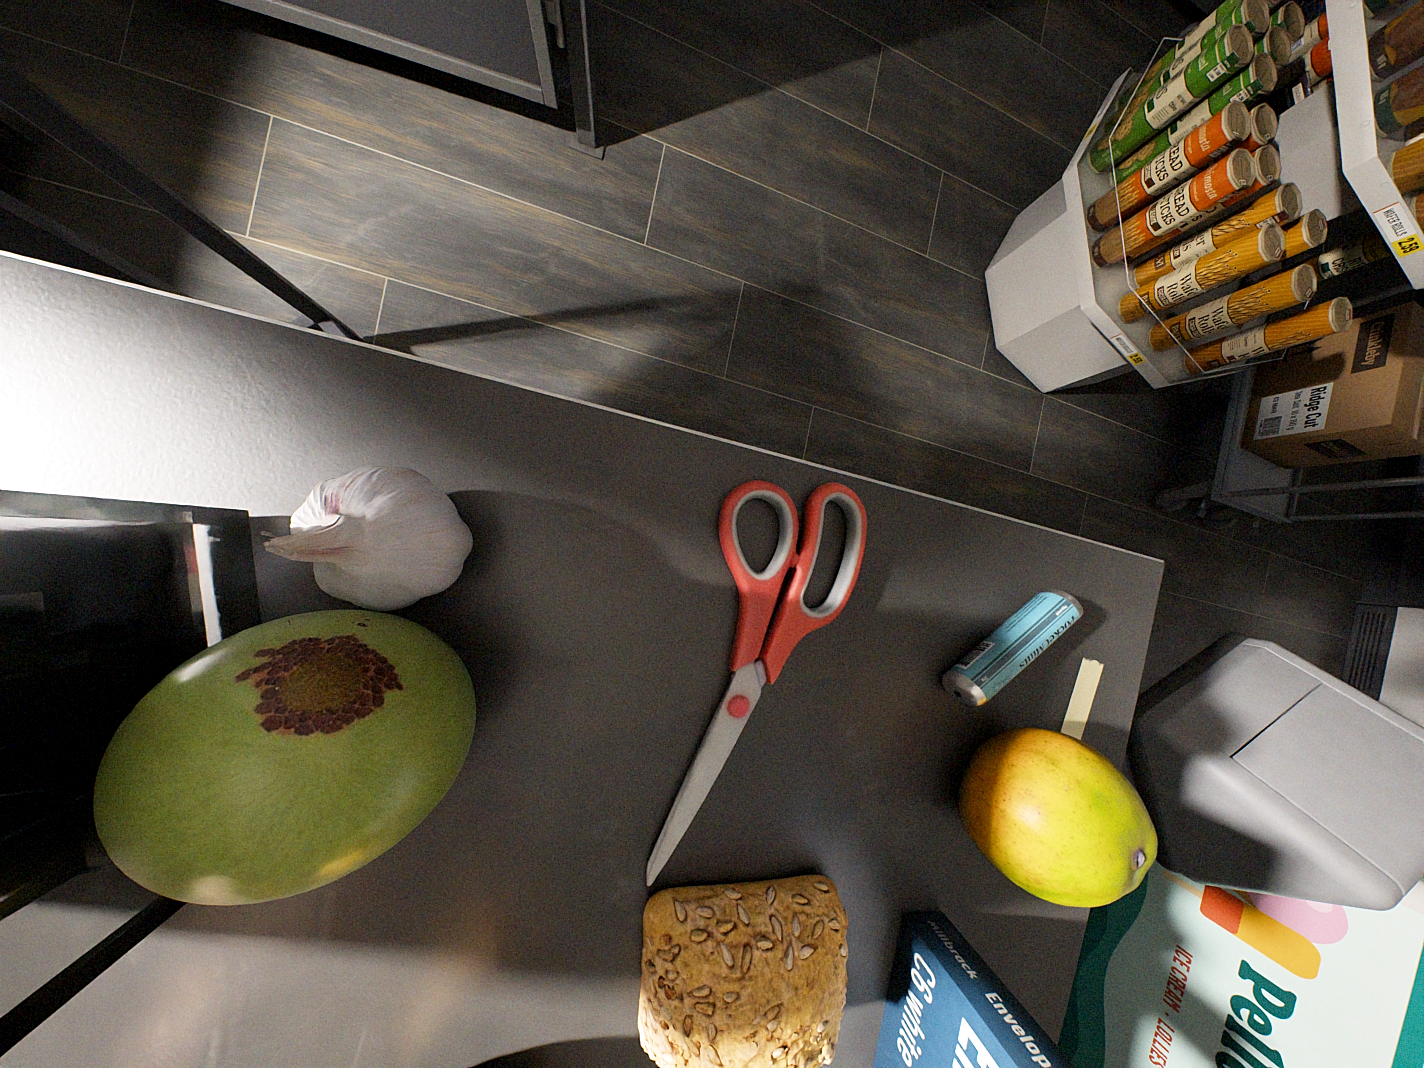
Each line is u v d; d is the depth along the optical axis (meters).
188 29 0.813
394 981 0.158
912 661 0.202
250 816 0.078
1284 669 0.645
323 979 0.152
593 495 0.164
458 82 0.926
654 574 0.171
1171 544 1.518
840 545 0.190
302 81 0.861
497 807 0.163
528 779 0.165
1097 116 0.931
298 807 0.081
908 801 0.206
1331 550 1.751
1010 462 1.328
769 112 1.090
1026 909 0.229
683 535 0.173
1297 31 0.724
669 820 0.174
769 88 1.086
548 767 0.166
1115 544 1.453
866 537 0.193
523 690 0.162
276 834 0.080
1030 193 1.291
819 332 1.156
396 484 0.120
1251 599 1.642
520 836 0.165
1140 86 0.876
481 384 0.153
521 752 0.164
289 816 0.081
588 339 1.021
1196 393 1.506
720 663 0.180
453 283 0.948
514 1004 0.168
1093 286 0.925
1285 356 1.226
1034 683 0.221
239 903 0.086
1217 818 0.596
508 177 0.961
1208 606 1.584
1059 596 0.199
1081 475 1.399
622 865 0.175
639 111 1.017
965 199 1.238
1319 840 0.504
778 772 0.189
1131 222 0.846
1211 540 1.567
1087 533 1.420
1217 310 0.859
